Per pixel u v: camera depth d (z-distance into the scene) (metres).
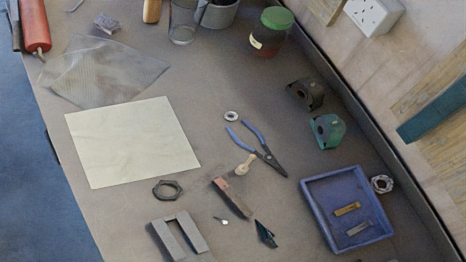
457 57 0.685
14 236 1.547
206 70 1.075
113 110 0.990
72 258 1.515
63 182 1.707
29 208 1.626
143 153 0.931
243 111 1.013
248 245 0.821
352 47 0.972
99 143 0.938
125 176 0.897
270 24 0.990
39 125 1.854
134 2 1.193
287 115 1.013
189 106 1.012
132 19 1.156
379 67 0.908
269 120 1.002
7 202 1.631
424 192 0.863
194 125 0.983
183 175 0.909
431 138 0.792
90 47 1.089
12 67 2.022
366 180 0.899
